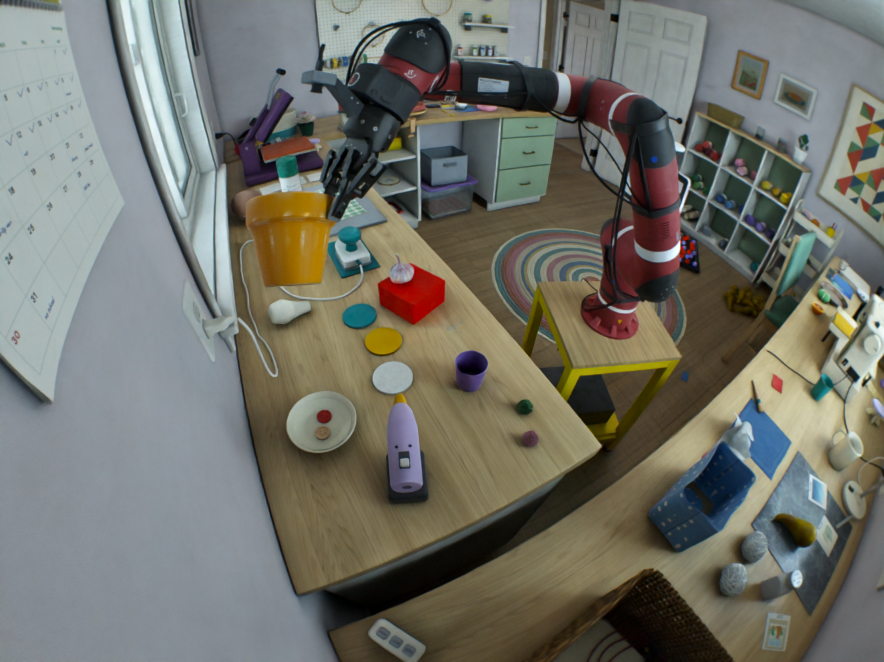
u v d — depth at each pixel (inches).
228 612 9.82
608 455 58.37
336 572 19.23
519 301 85.91
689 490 24.96
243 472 20.11
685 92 89.61
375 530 21.12
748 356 71.65
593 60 152.64
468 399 27.71
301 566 19.40
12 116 4.44
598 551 22.80
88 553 5.04
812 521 19.64
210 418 17.90
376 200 50.72
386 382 28.70
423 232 108.29
